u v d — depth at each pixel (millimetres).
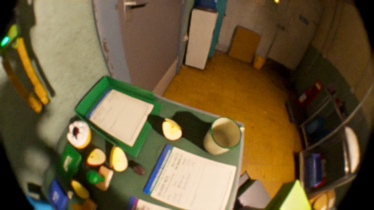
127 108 333
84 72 301
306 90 1310
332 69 682
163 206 165
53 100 180
